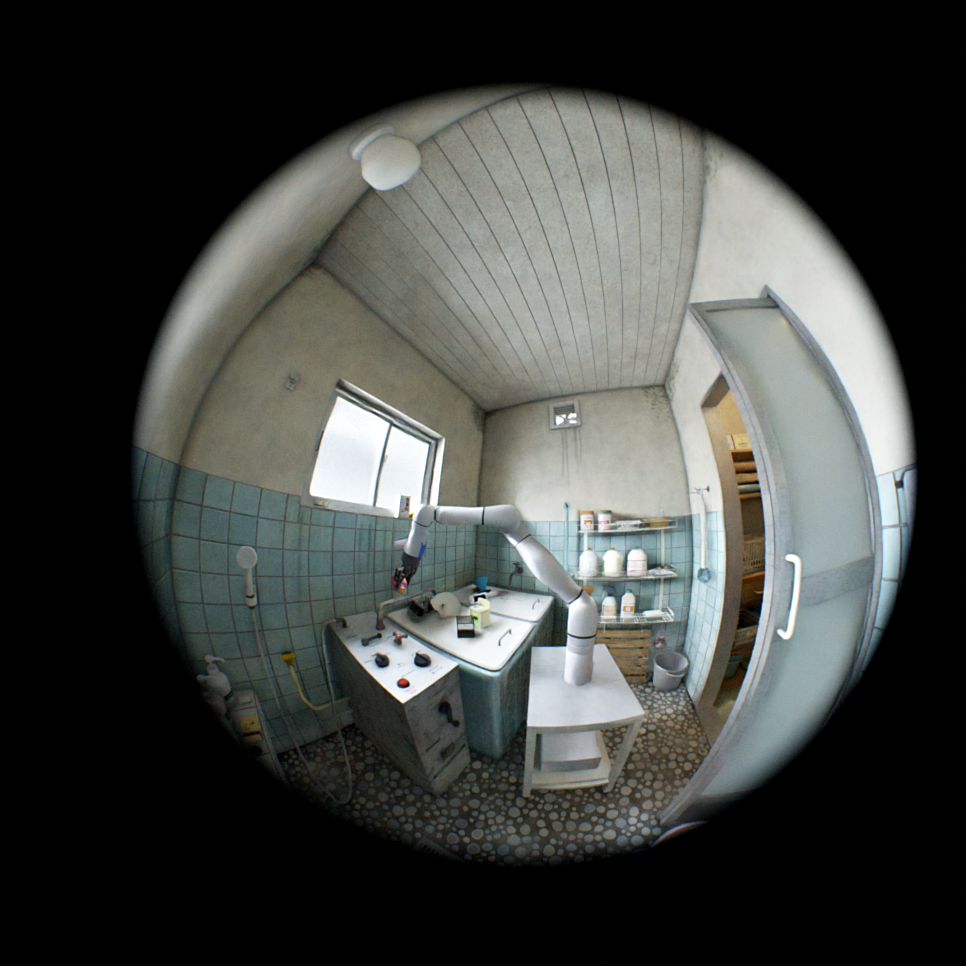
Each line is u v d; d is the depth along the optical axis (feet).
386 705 0.808
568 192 0.844
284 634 0.872
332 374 1.889
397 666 1.168
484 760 1.006
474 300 2.517
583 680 1.403
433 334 3.141
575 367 4.124
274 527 1.171
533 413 5.505
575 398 5.117
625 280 1.951
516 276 2.119
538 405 5.510
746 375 0.788
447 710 1.008
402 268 1.707
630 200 0.769
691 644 2.314
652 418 4.185
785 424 0.612
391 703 0.796
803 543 0.435
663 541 3.486
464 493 4.946
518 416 5.676
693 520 3.257
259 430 1.029
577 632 1.589
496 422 5.935
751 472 2.517
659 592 3.234
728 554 1.973
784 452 0.613
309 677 0.862
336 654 1.241
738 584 1.754
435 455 4.353
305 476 1.757
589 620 1.588
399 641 1.536
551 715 0.998
